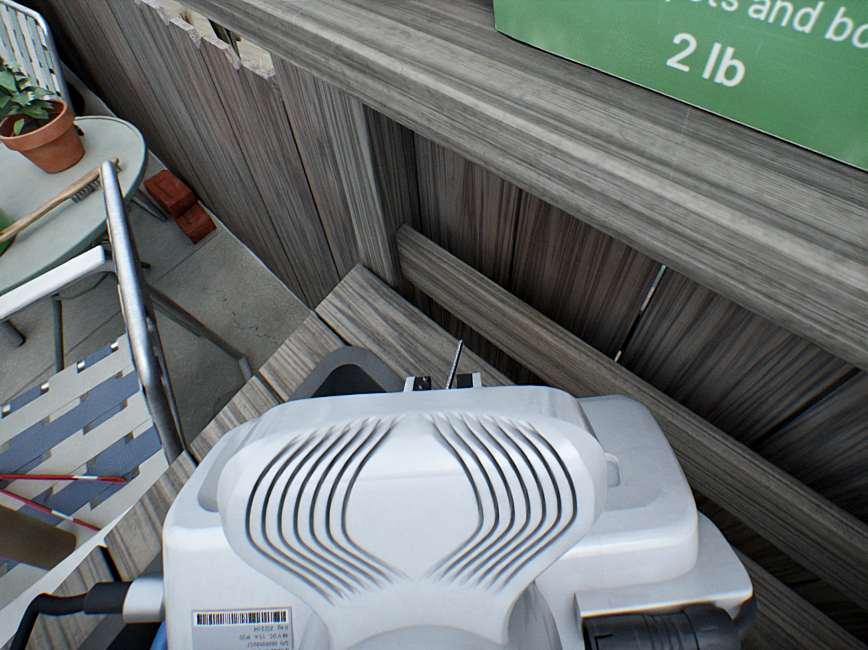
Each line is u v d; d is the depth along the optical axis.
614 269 0.393
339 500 0.082
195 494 0.134
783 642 0.309
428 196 0.538
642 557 0.119
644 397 0.365
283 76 0.626
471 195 0.479
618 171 0.085
